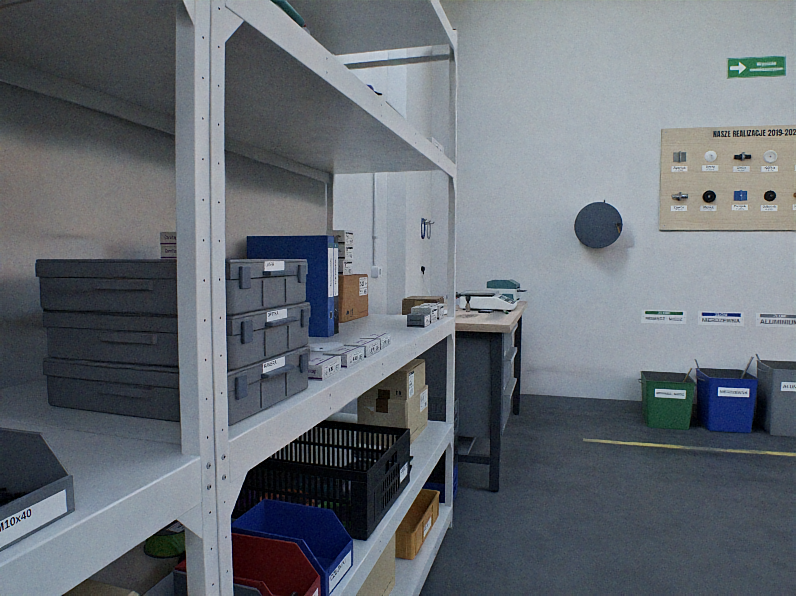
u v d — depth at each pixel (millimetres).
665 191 4116
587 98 4246
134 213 1400
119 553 564
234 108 1399
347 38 2295
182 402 702
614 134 4208
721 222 4021
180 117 679
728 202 4000
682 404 3821
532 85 4354
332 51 2443
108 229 1317
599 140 4241
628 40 4139
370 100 1293
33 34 902
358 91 1215
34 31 890
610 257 4269
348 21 2125
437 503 2317
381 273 3238
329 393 1097
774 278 3958
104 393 864
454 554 2225
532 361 4477
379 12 2044
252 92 1263
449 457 2427
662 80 4091
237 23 758
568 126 4298
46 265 883
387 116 1421
